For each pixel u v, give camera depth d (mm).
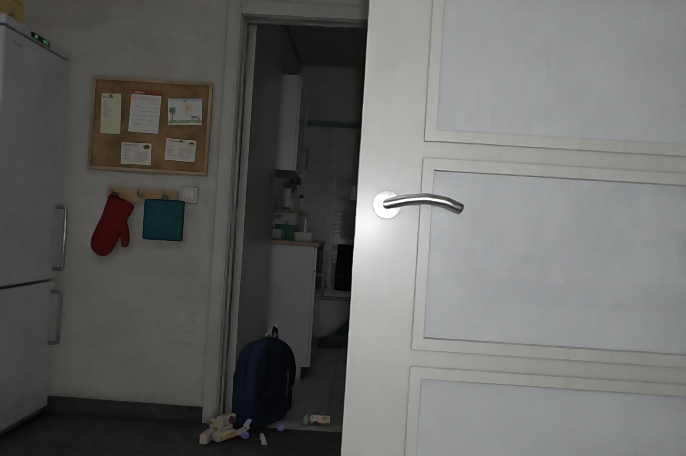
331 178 6580
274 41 4798
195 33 3293
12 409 2897
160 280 3288
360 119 6590
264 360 3225
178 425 3208
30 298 2999
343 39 5668
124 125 3289
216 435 2989
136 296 3291
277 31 4919
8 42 2681
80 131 3304
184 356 3282
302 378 4366
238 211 3411
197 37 3292
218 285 3268
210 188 3285
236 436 3099
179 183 3289
